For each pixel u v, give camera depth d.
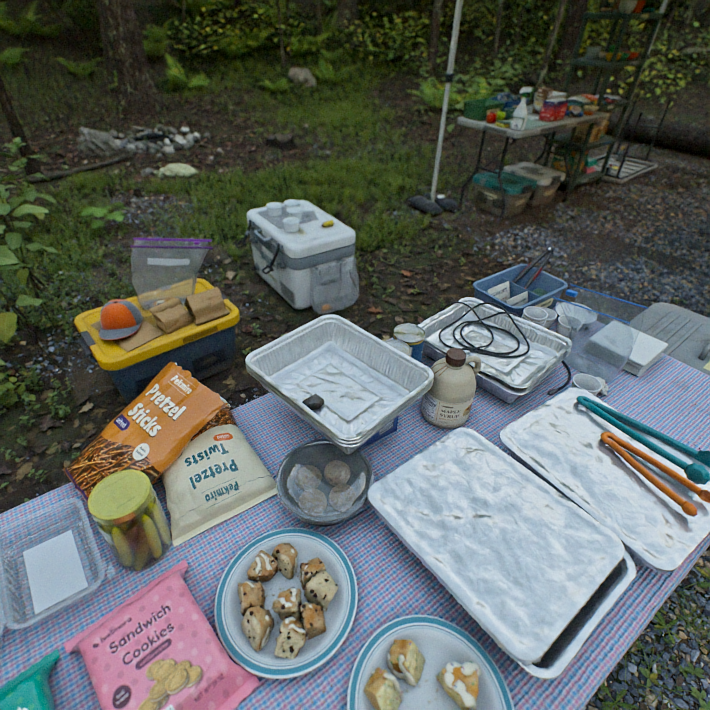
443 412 0.965
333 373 1.006
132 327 1.962
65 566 0.740
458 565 0.684
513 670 0.644
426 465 0.836
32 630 0.672
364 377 0.997
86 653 0.611
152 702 0.565
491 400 1.073
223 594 0.697
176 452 0.820
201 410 0.844
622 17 3.640
